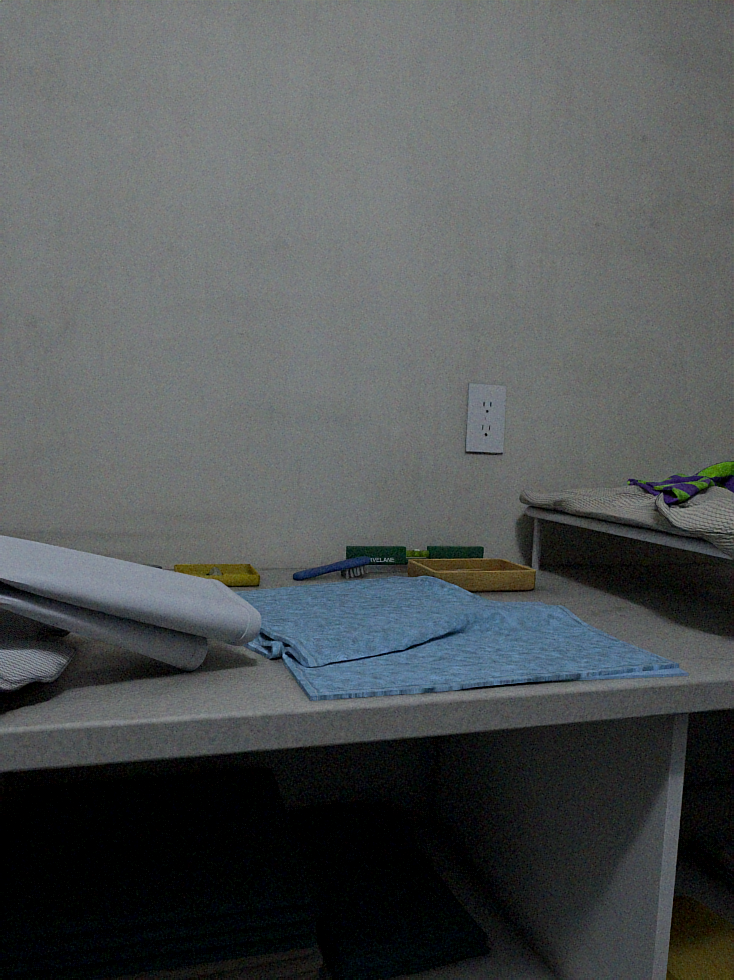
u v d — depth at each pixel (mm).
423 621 771
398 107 1152
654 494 1018
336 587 996
